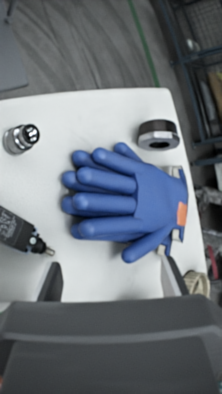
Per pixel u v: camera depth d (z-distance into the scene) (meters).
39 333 0.101
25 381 0.080
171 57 2.120
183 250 0.510
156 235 0.373
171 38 2.175
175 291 0.139
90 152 0.344
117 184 0.320
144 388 0.077
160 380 0.079
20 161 0.270
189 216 0.534
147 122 0.388
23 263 0.266
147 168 0.371
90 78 1.387
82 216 0.313
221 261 2.655
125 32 1.655
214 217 2.523
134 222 0.338
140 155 0.422
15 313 0.112
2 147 0.255
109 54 1.515
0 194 0.252
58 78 1.227
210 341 0.100
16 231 0.237
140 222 0.346
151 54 1.876
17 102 0.269
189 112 2.257
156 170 0.383
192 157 2.220
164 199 0.390
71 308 0.116
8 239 0.230
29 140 0.240
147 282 0.420
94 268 0.339
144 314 0.110
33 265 0.275
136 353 0.093
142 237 0.368
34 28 1.116
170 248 0.445
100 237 0.322
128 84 1.632
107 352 0.094
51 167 0.299
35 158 0.284
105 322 0.107
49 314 0.112
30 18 1.096
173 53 2.160
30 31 1.100
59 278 0.175
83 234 0.290
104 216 0.328
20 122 0.271
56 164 0.304
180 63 2.051
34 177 0.282
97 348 0.096
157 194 0.373
